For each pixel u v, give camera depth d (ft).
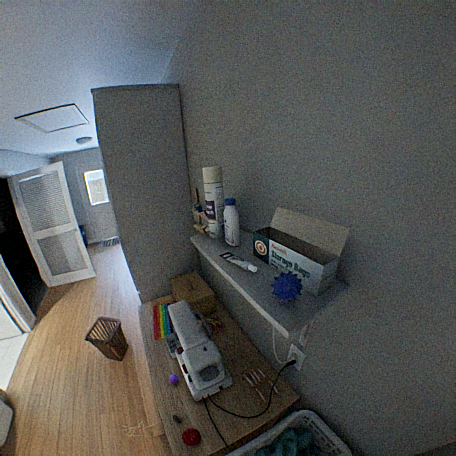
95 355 4.653
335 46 0.714
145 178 3.409
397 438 0.627
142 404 3.358
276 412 1.659
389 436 0.691
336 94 0.859
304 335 1.621
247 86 1.535
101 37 1.953
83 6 1.204
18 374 3.274
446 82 0.346
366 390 0.970
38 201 6.934
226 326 3.203
